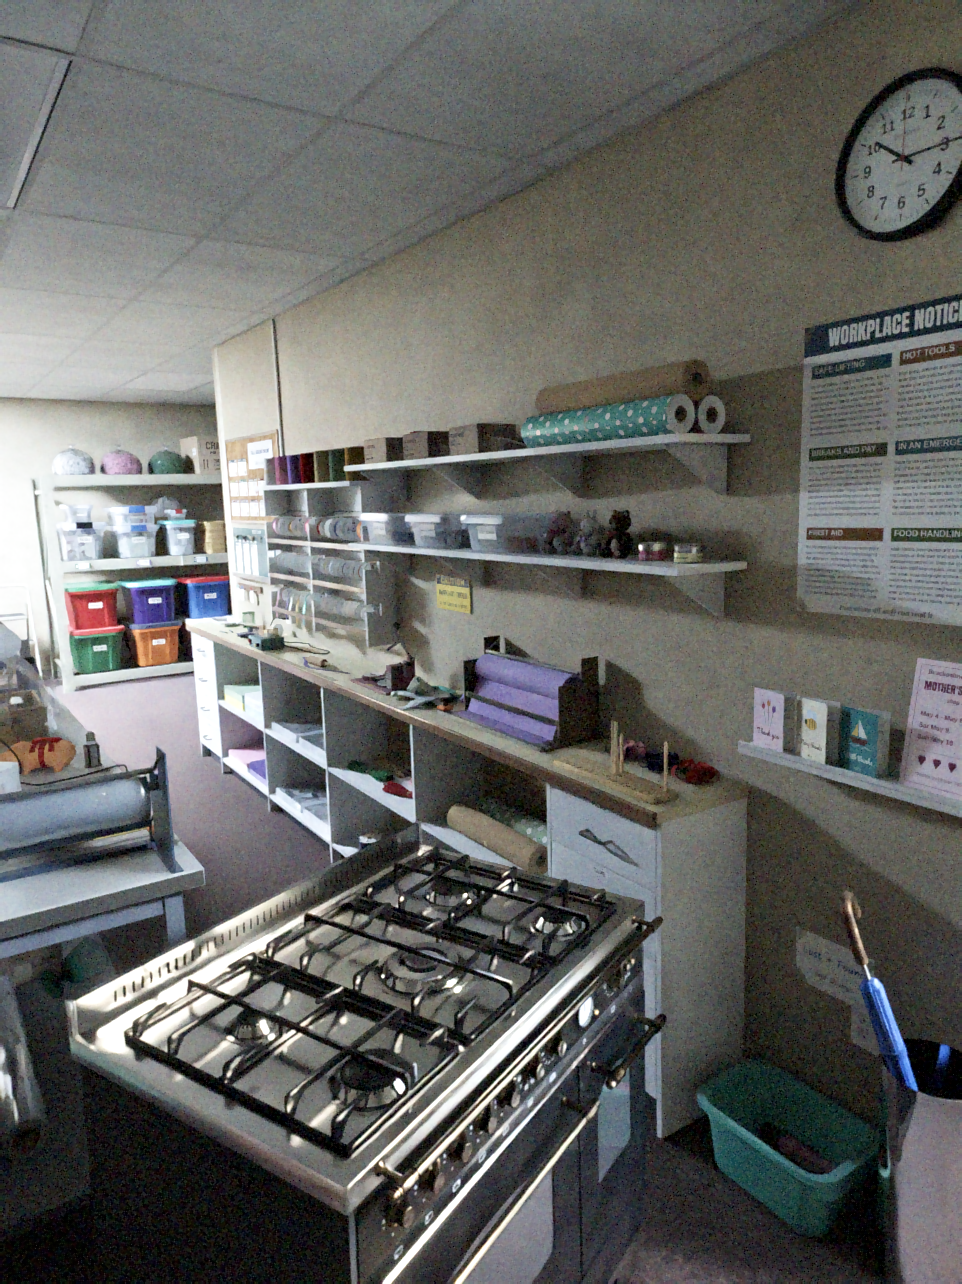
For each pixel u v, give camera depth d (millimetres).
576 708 2801
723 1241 2045
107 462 8201
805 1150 2237
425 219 3190
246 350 5243
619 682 2768
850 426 2005
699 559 2268
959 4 1732
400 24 1894
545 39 1972
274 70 2081
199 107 2267
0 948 1785
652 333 2483
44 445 8446
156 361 6278
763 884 2374
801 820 2245
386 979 1566
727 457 2309
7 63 2046
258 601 5600
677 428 2184
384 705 3410
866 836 2094
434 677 3776
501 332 3083
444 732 3033
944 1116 1791
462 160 2649
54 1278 2011
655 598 2591
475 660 3248
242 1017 1435
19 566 8459
